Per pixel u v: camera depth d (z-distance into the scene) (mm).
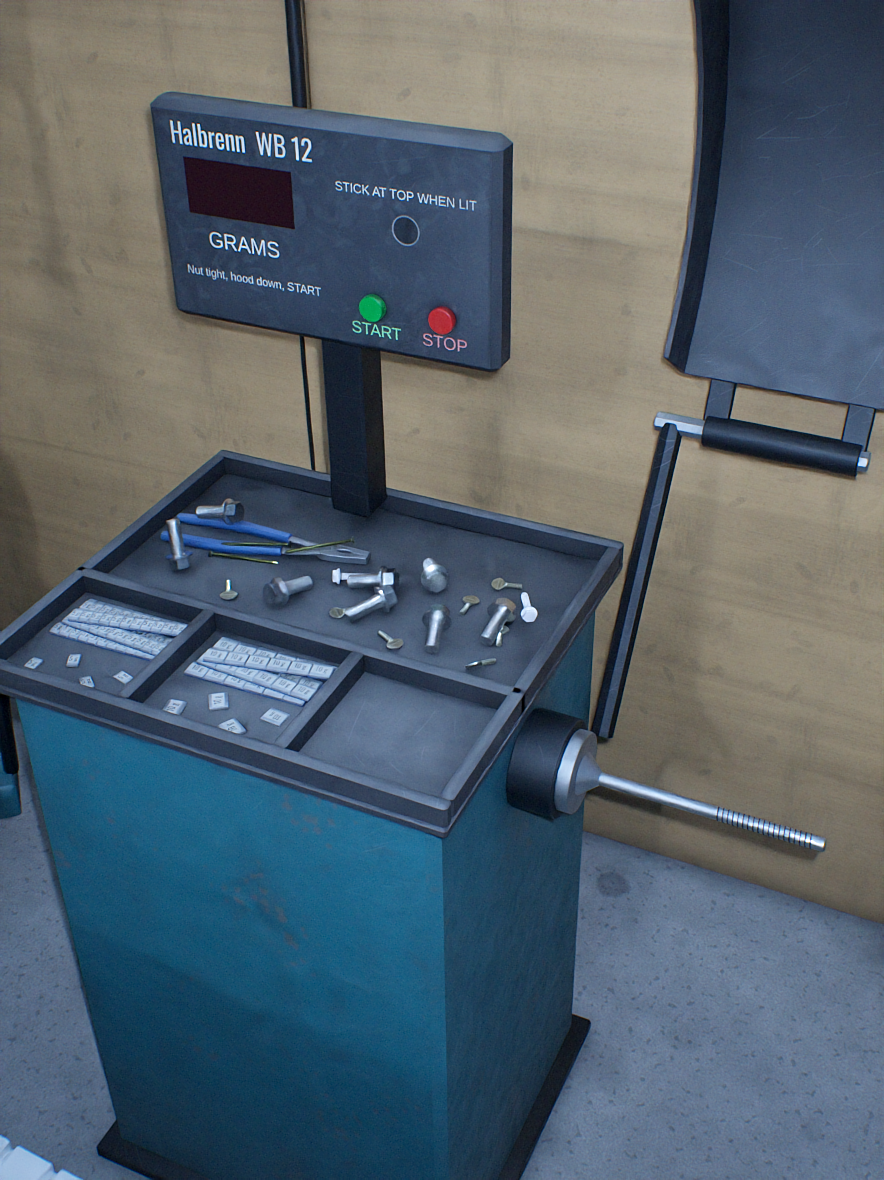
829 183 1533
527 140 1807
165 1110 1817
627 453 1989
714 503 1970
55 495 2560
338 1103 1625
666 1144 1930
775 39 1464
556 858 1740
